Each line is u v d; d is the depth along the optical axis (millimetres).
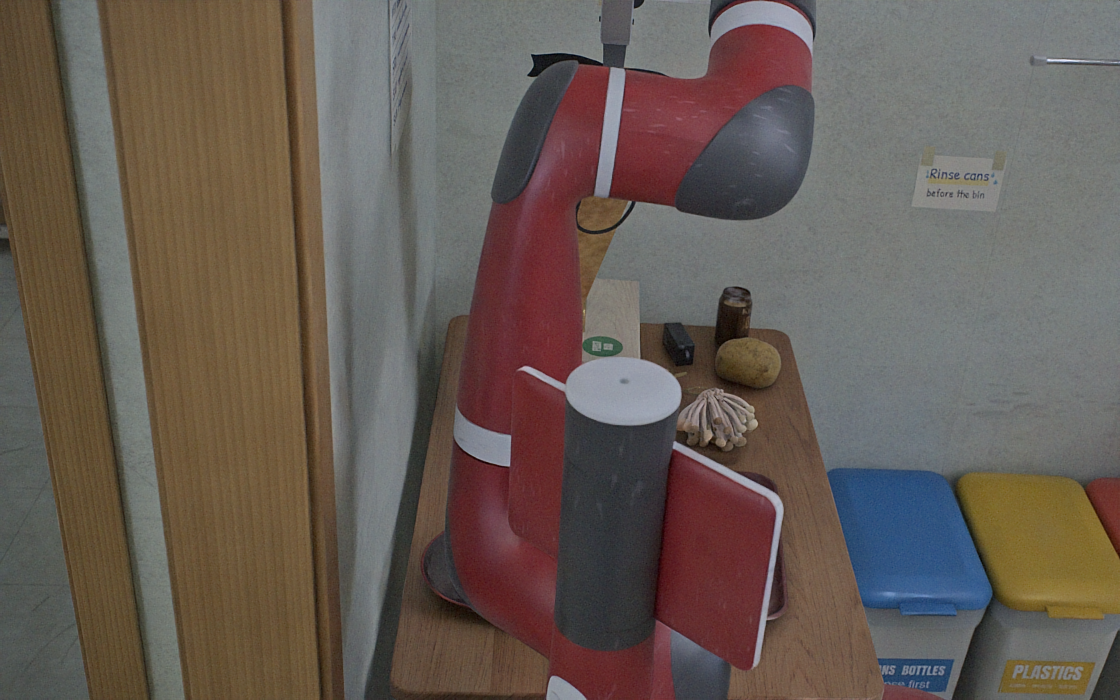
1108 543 2280
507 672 1493
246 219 916
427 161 1941
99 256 1255
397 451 1703
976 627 2298
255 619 1090
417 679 1471
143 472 1378
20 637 2434
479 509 1187
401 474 1766
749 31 1121
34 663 2383
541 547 1122
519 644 1533
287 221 919
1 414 3016
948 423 2404
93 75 1170
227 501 1030
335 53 1083
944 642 2186
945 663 2212
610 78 1063
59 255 1240
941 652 2198
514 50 2000
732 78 1091
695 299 2236
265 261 932
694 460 980
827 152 2122
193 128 881
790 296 2247
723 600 1005
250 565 1063
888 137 2118
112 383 1324
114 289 1273
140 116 874
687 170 1063
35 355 1290
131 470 1376
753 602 990
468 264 2170
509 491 1126
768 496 950
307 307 962
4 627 2451
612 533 984
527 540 1133
